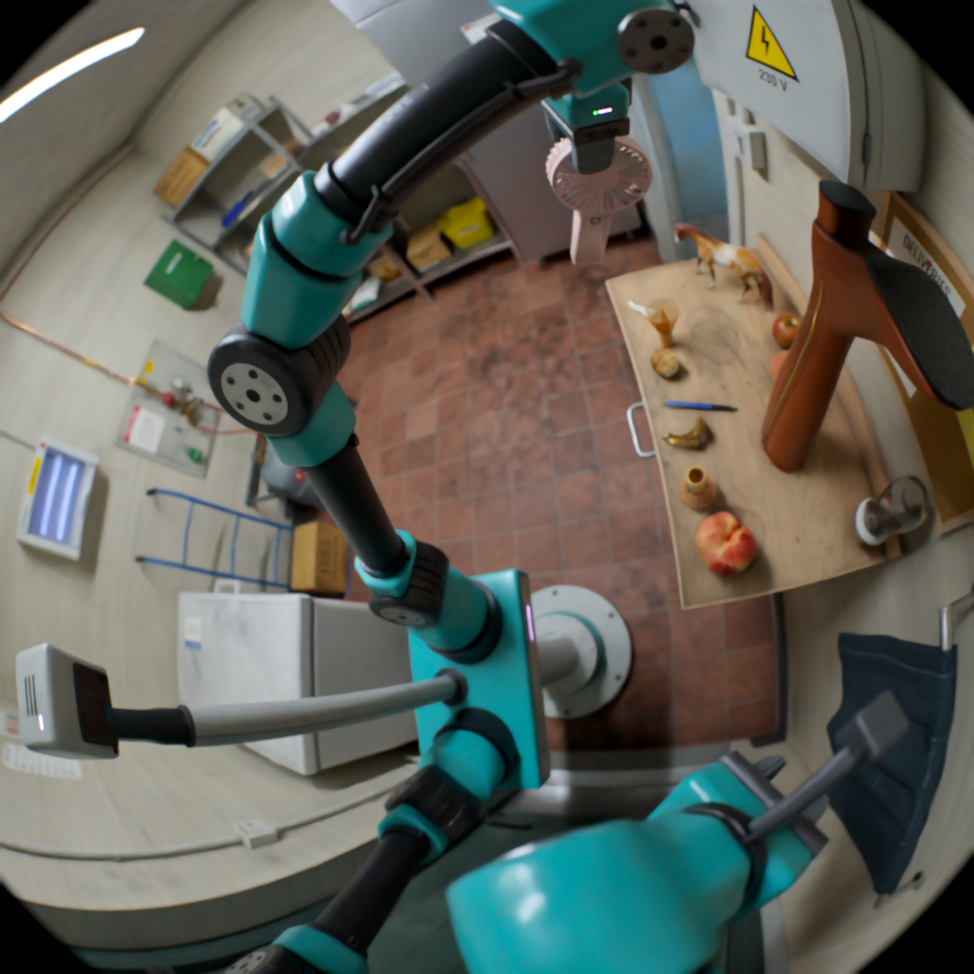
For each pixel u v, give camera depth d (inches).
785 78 4.85
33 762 12.28
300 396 11.11
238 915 11.26
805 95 4.67
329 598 84.20
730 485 21.28
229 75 37.96
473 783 22.27
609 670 51.30
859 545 15.69
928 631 9.40
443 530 74.73
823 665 25.06
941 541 9.03
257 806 28.05
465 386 83.00
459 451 78.50
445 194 84.95
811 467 18.66
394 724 48.65
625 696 50.42
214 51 29.37
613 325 70.03
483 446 76.06
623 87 6.41
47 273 33.28
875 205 7.56
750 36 4.26
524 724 26.54
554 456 68.24
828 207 6.75
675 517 22.56
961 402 3.58
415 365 92.99
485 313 87.28
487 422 77.34
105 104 17.56
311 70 44.46
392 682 50.89
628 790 43.05
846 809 9.49
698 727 43.44
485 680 29.20
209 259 73.74
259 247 7.85
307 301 8.99
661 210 55.29
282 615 41.19
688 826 3.84
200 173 52.97
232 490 76.93
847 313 7.99
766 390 21.37
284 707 16.03
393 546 21.64
